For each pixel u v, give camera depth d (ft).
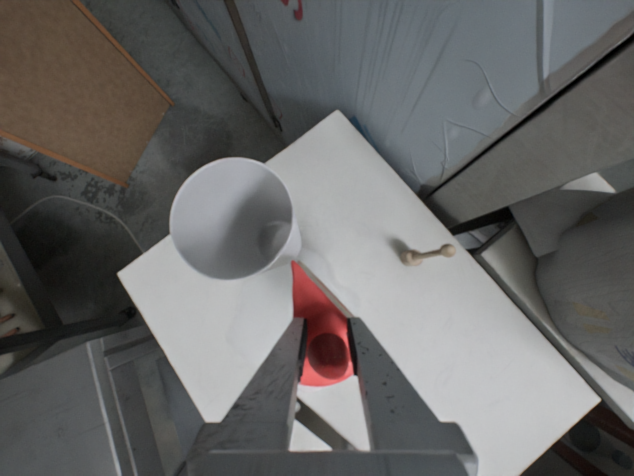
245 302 0.980
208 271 0.537
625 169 3.236
